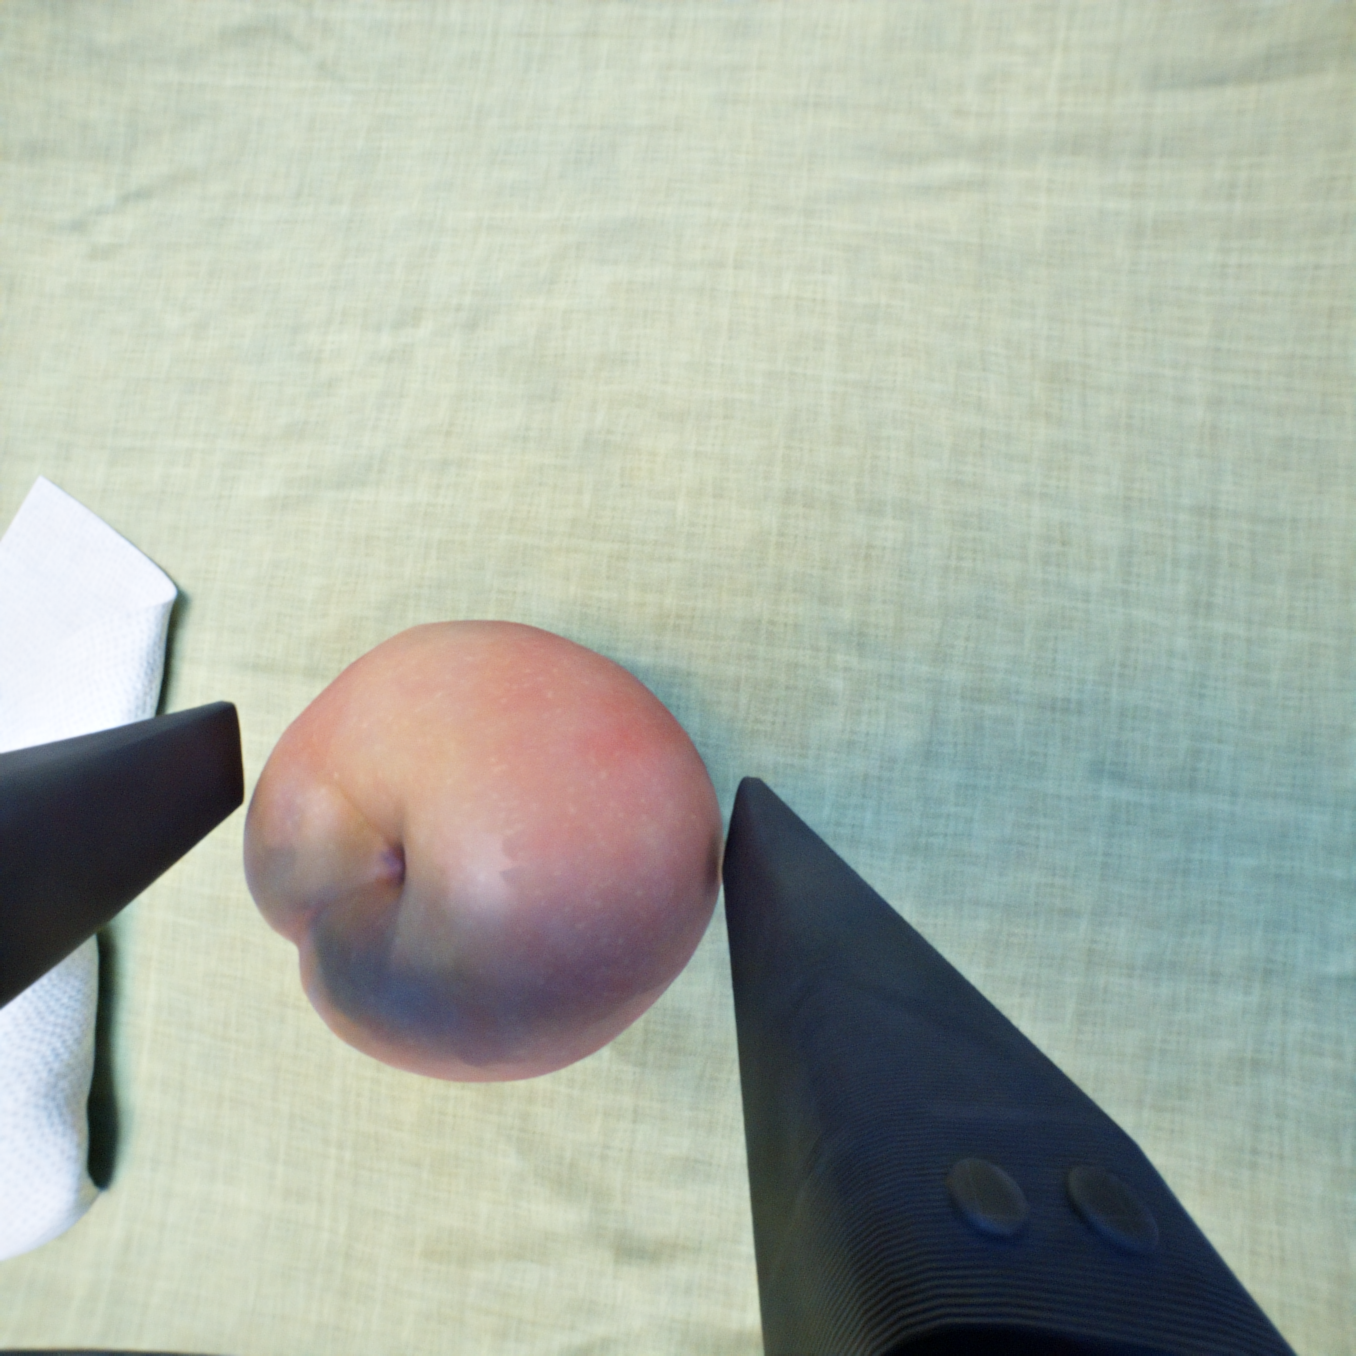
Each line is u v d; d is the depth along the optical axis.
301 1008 0.161
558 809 0.084
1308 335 0.150
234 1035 0.162
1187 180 0.155
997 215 0.159
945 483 0.155
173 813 0.088
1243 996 0.141
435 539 0.166
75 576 0.174
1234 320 0.151
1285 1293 0.137
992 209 0.159
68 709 0.155
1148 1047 0.142
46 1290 0.162
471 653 0.098
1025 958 0.146
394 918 0.086
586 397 0.165
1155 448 0.151
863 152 0.163
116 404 0.178
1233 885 0.143
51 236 0.185
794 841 0.081
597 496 0.163
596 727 0.094
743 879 0.086
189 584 0.172
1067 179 0.158
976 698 0.152
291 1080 0.160
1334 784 0.142
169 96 0.184
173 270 0.180
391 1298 0.154
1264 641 0.146
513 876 0.080
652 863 0.090
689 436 0.162
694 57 0.169
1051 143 0.159
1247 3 0.157
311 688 0.166
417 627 0.109
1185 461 0.150
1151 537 0.150
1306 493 0.147
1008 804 0.149
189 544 0.173
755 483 0.160
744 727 0.156
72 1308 0.161
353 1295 0.155
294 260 0.176
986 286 0.158
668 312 0.164
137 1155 0.163
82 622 0.173
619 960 0.087
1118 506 0.151
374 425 0.170
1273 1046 0.140
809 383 0.160
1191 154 0.155
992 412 0.155
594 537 0.162
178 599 0.172
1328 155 0.152
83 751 0.074
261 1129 0.160
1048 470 0.153
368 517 0.168
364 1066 0.159
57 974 0.146
